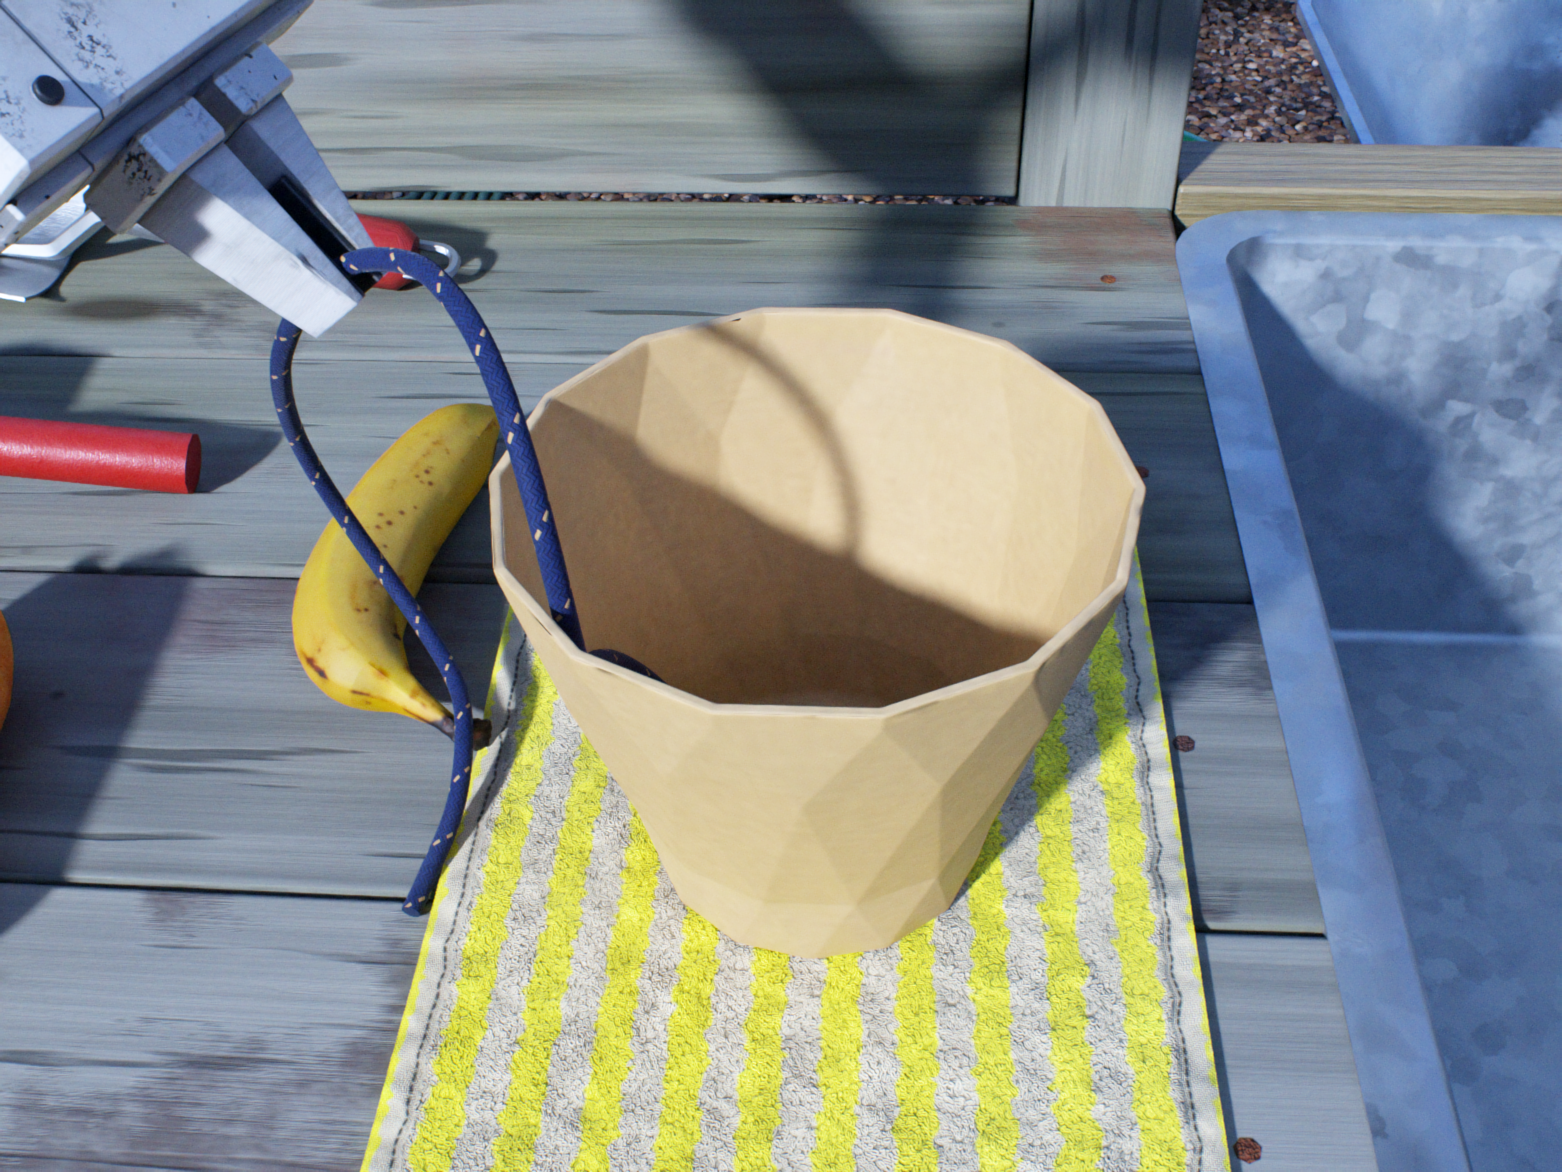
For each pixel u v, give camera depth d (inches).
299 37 27.78
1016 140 28.19
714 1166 15.10
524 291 27.09
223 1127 15.70
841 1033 16.14
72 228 27.13
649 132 28.56
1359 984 16.54
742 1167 15.08
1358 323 28.69
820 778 13.29
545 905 17.41
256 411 24.71
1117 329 25.78
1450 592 32.35
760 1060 15.93
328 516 22.75
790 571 18.36
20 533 22.65
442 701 19.98
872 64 27.43
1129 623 20.46
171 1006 16.75
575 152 28.92
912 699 12.69
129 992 16.89
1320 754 18.90
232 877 18.01
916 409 17.25
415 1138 15.39
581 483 16.42
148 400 25.01
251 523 22.68
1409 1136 15.26
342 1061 16.22
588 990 16.59
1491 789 30.06
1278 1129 15.40
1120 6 26.30
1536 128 64.26
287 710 19.93
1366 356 29.10
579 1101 15.65
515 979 16.71
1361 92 62.60
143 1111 15.84
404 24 27.50
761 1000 16.45
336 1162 15.40
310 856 18.20
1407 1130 15.30
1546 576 31.93
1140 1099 15.50
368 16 27.44
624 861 17.83
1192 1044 15.93
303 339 26.18
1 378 25.59
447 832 17.89
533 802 18.50
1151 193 28.52
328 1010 16.68
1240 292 28.37
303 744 19.49
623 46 27.52
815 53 27.37
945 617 17.97
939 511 17.58
